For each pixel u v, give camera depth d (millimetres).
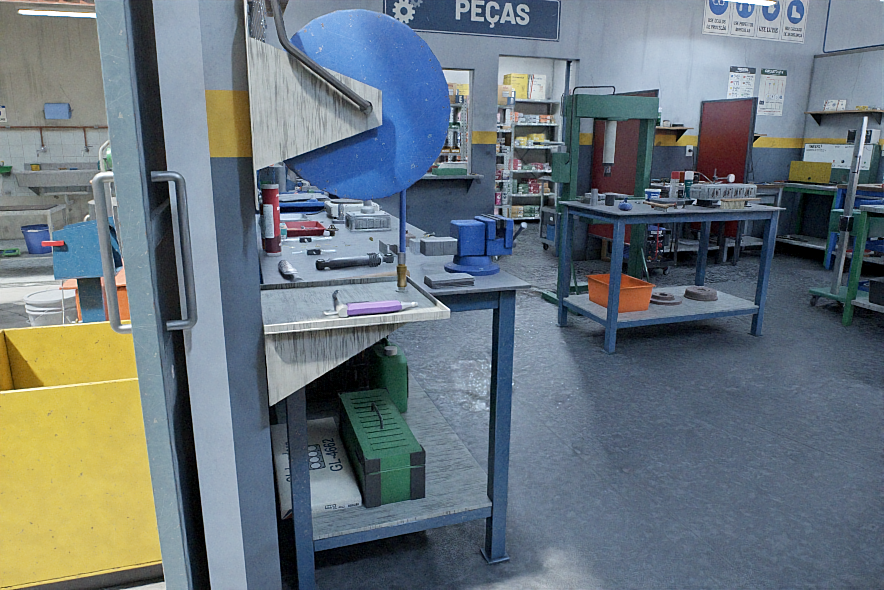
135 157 906
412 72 1105
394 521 1724
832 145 6731
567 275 4173
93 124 7634
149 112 1162
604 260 6561
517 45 5808
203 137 1089
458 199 5985
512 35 5764
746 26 6591
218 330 1179
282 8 2404
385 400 2149
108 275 1029
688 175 4187
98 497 1618
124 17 859
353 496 1790
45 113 7241
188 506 1326
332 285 1485
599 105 4382
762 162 7111
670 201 3882
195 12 1038
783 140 7138
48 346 2021
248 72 1003
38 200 7632
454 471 1988
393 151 1128
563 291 4193
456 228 1749
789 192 7357
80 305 2144
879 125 6328
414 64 1103
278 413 2393
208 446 1227
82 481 1595
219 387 1206
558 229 6659
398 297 1378
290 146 1050
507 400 1744
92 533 1636
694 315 3871
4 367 1953
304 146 1057
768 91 6896
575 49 6010
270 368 1159
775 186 6607
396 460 1778
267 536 1317
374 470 1757
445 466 2018
